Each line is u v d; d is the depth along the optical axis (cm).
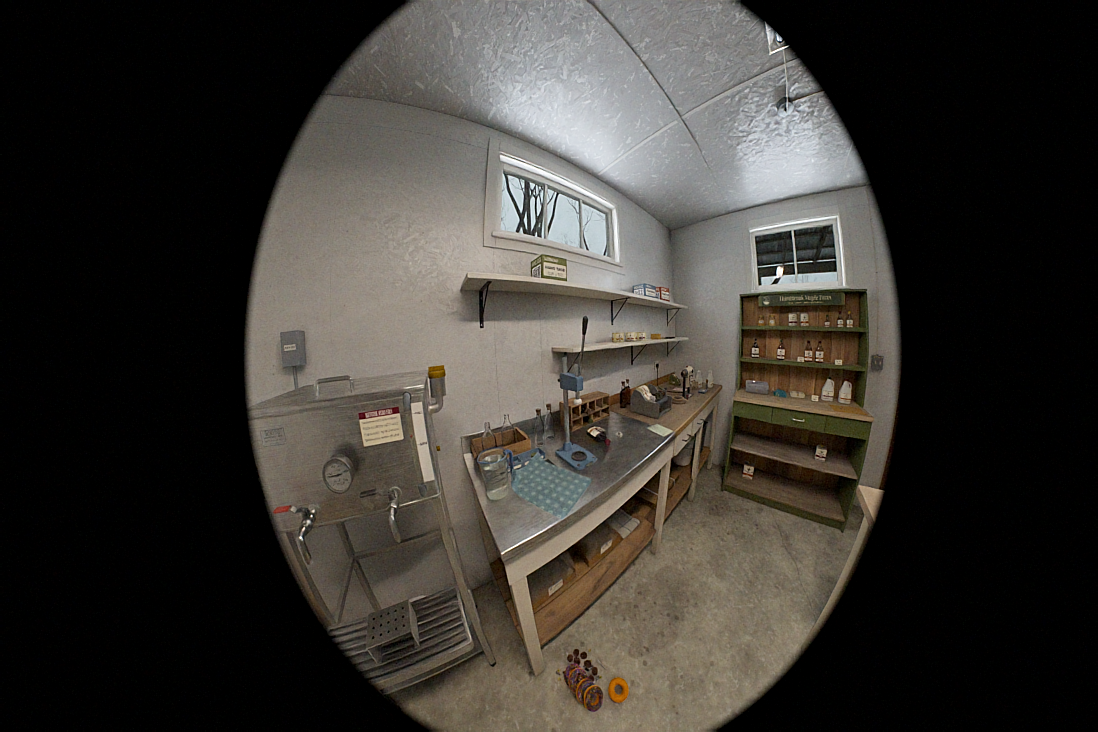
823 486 118.3
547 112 97.5
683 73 66.9
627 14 46.2
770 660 45.1
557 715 48.5
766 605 70.4
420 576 85.6
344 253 62.6
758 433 180.9
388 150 68.2
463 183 97.0
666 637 76.6
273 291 40.8
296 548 25.7
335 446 36.9
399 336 83.8
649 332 221.3
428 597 49.8
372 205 68.3
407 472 50.8
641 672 63.0
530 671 66.3
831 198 98.7
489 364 115.7
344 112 48.5
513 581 56.8
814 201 112.8
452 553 59.1
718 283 212.3
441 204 91.0
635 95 85.0
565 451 108.9
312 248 51.8
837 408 97.6
